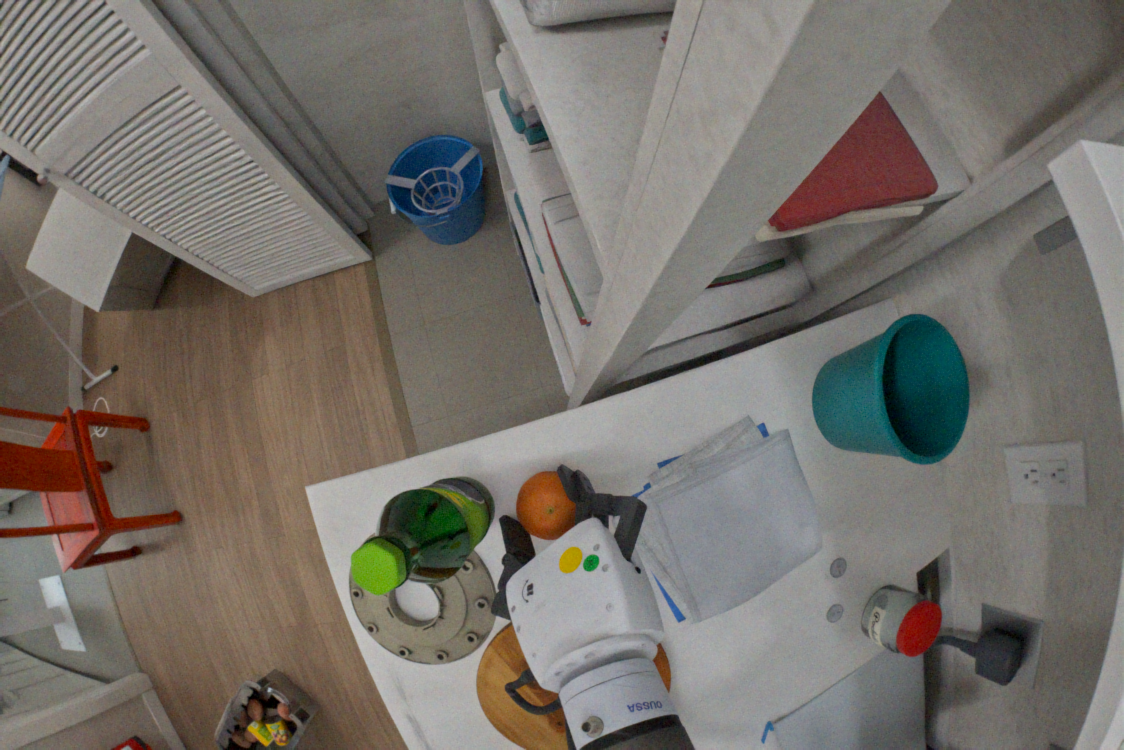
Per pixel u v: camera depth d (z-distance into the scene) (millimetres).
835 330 438
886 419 291
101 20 271
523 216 966
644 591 258
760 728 354
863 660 365
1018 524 274
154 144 580
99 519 834
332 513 406
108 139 495
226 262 1115
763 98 64
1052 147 150
